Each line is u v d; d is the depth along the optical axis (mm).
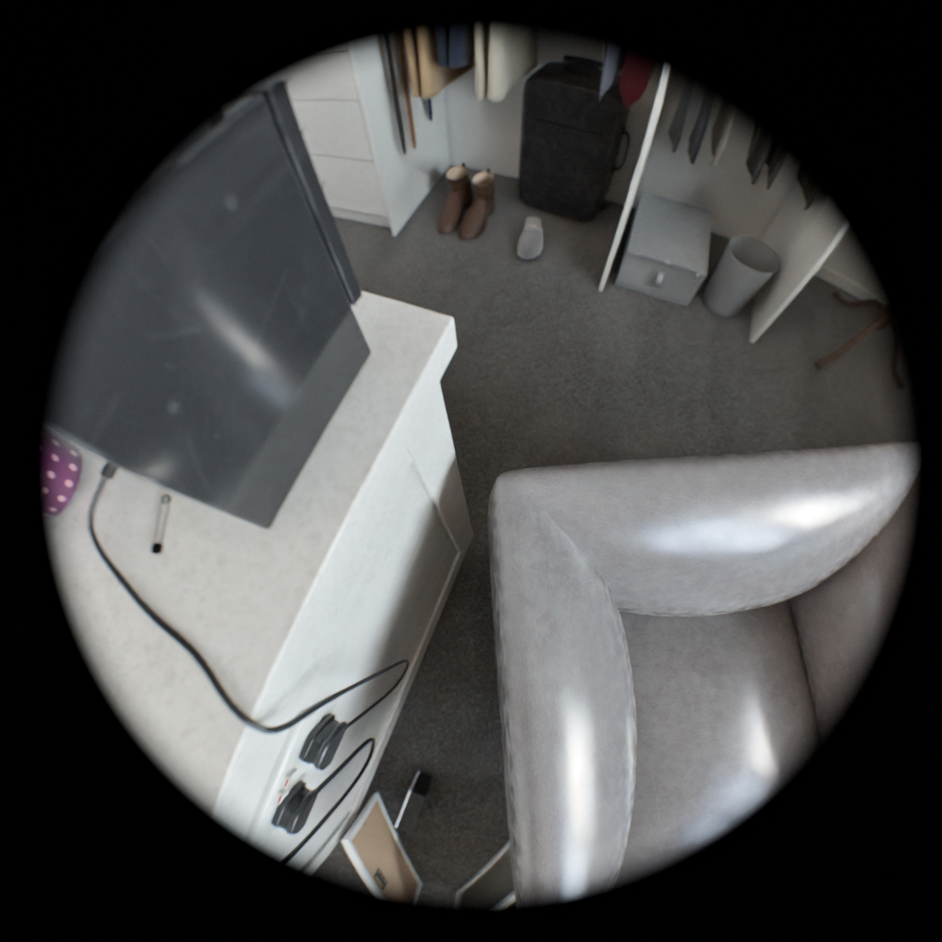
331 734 334
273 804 290
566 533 451
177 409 138
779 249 1295
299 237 165
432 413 360
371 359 270
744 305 1357
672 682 561
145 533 229
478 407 1297
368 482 240
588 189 1415
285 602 213
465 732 961
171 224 108
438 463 444
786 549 446
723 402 1284
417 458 364
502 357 1366
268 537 227
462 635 1048
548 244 1564
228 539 227
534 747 346
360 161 1312
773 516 435
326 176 1422
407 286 1497
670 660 577
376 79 1081
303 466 236
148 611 207
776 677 555
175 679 197
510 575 407
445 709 982
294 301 178
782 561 454
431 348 272
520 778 343
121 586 216
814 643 539
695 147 1006
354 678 447
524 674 371
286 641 206
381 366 268
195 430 150
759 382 1311
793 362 1341
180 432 143
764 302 1327
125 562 222
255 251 146
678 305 1438
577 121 1203
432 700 990
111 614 210
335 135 1236
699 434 1243
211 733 187
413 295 1479
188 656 202
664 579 469
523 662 375
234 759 183
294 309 180
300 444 225
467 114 1532
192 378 140
